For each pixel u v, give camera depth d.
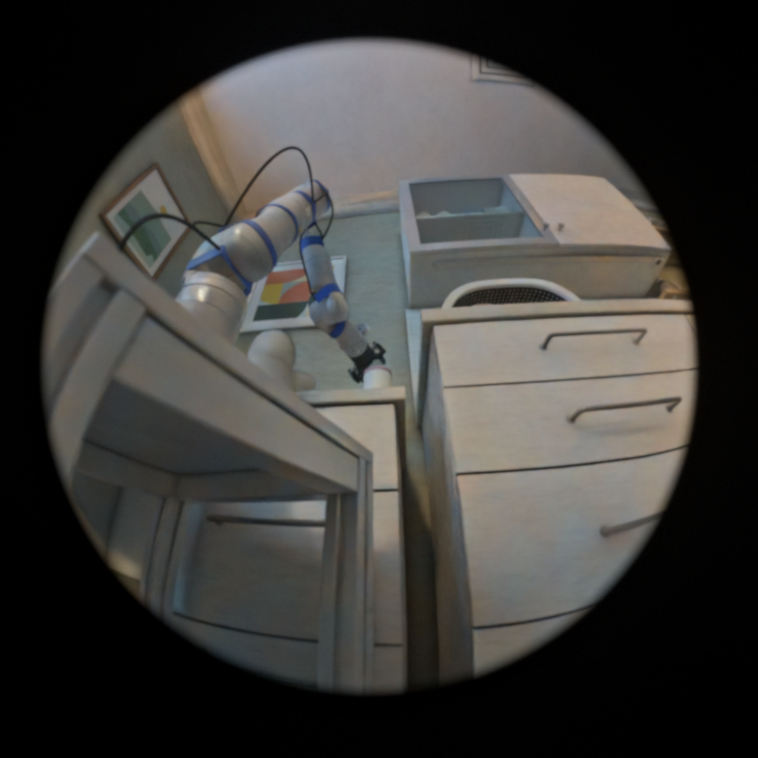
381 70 1.313
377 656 0.323
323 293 0.721
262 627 0.354
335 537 0.279
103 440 0.305
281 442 0.202
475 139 1.605
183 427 0.152
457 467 0.417
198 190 1.577
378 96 1.431
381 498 0.443
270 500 0.357
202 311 0.327
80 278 0.098
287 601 0.373
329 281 0.722
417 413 0.934
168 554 0.372
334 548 0.273
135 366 0.118
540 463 0.404
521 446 0.422
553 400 0.456
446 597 0.529
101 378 0.102
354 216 1.940
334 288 0.722
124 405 0.131
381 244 1.708
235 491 0.360
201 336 0.155
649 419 0.412
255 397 0.188
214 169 1.690
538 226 1.121
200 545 0.426
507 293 0.863
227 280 0.369
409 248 1.125
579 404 0.446
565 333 0.479
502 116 1.478
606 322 0.531
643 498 0.349
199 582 0.393
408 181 1.469
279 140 1.622
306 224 0.626
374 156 1.715
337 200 1.942
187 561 0.412
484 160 1.707
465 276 1.200
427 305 1.342
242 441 0.170
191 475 0.409
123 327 0.114
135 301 0.122
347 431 0.512
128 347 0.117
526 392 0.471
